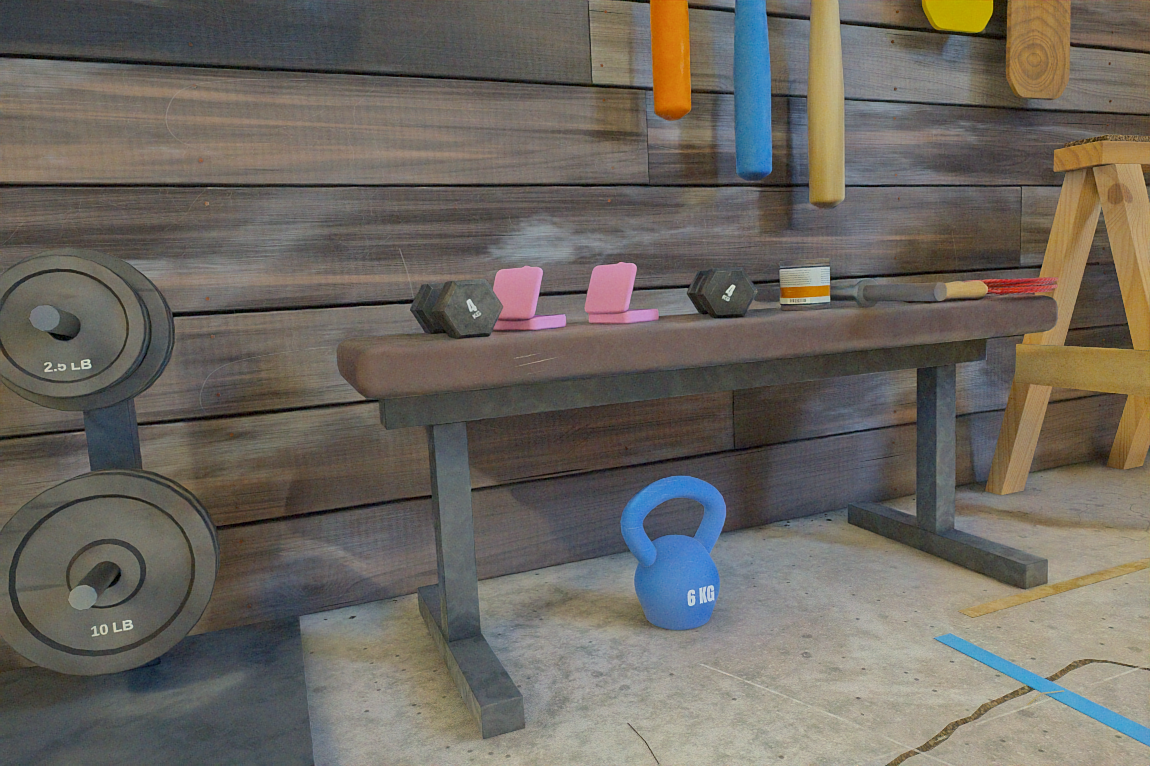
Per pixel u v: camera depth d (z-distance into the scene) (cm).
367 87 115.2
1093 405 184.5
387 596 123.7
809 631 104.9
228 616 114.9
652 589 106.3
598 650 102.7
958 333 112.8
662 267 136.8
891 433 161.1
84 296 79.2
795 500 153.1
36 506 83.1
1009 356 172.2
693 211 138.1
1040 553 128.6
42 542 83.9
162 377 108.6
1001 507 154.1
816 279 111.1
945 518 130.0
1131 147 135.7
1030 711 83.4
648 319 103.9
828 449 155.1
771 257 145.4
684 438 142.0
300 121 112.2
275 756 77.5
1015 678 90.1
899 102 155.4
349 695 94.4
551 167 127.2
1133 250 133.0
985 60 161.3
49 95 100.4
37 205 101.1
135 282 86.1
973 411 169.5
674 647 102.4
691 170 137.2
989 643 98.9
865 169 151.9
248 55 108.7
